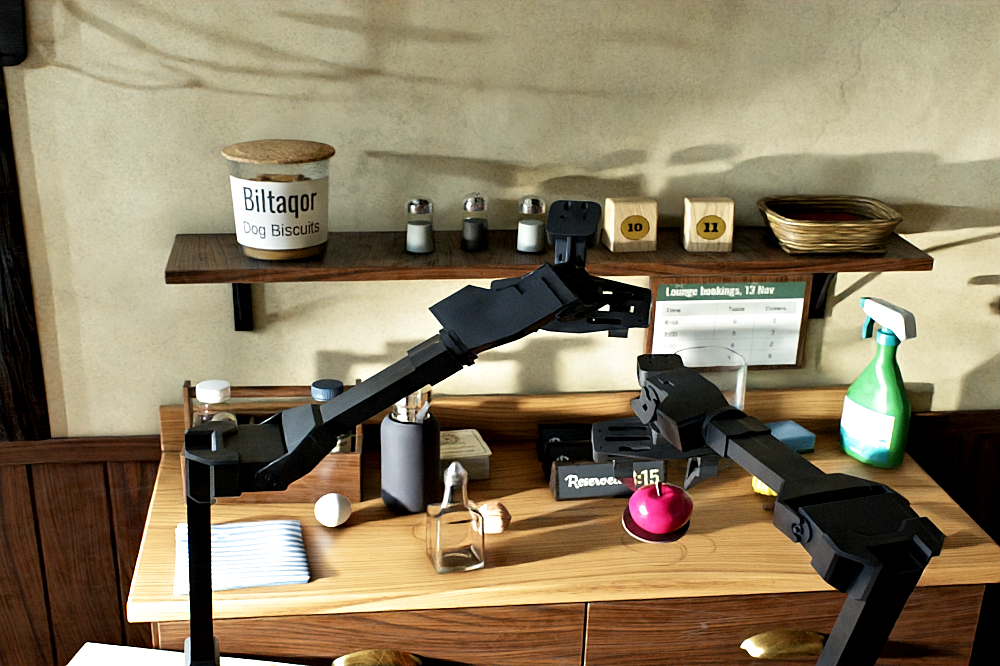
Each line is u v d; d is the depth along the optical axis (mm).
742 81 1879
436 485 1815
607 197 1929
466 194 1801
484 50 1820
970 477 2209
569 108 1867
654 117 1887
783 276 1999
